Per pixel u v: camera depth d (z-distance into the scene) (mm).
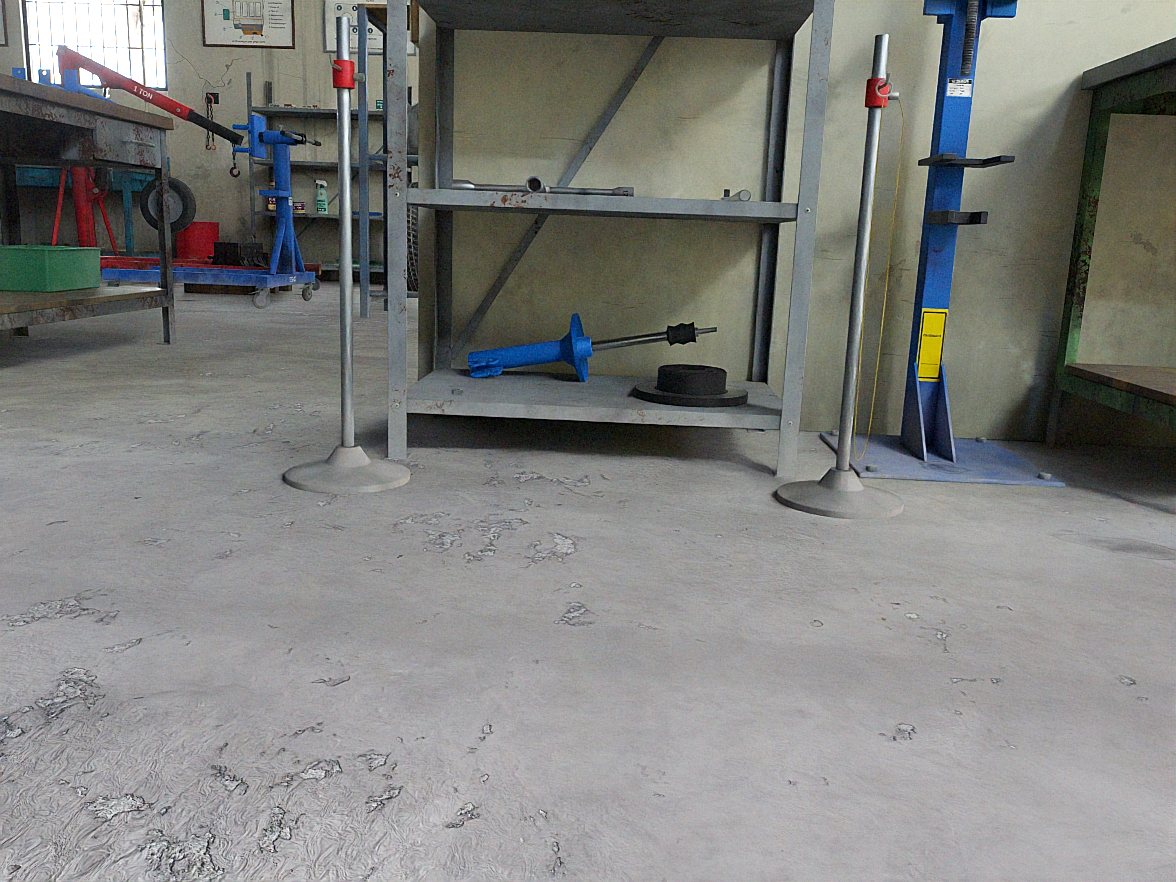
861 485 1713
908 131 2234
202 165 8203
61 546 1336
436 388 2049
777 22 2014
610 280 2330
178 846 694
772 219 1940
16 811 728
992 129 2226
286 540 1399
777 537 1508
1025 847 743
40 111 2732
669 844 729
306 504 1585
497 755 844
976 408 2355
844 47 2204
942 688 1009
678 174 2274
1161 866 727
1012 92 2209
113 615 1110
